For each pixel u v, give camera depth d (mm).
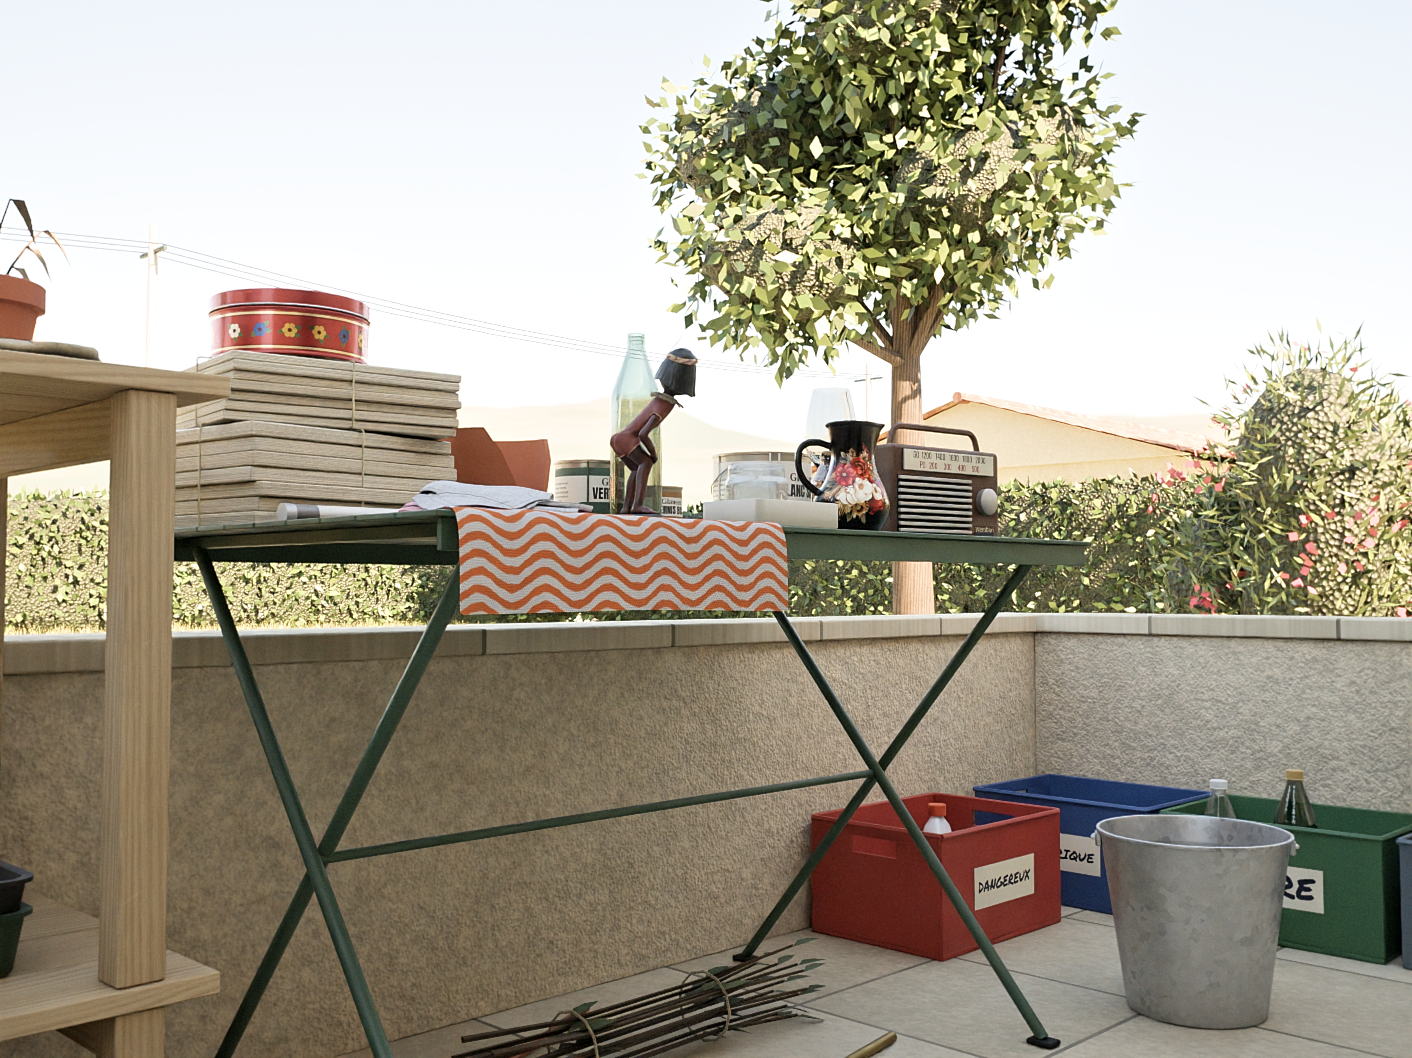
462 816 2043
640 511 1459
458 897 2033
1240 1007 1998
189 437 1600
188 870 1742
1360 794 2679
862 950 2437
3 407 1339
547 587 1262
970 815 2792
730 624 2451
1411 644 2622
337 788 1897
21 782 1604
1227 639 2878
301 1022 1846
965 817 2800
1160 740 2976
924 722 2885
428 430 1695
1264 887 1993
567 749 2192
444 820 2020
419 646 1345
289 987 1836
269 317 1589
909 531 1943
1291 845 2062
